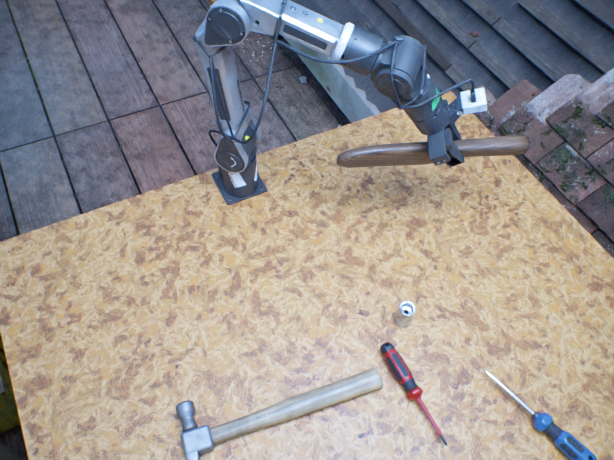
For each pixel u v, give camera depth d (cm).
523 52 165.4
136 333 90.8
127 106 238.3
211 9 73.1
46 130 227.3
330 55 76.6
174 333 91.2
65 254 98.9
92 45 261.4
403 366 87.3
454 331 94.4
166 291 95.7
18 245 99.4
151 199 107.3
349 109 209.2
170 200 107.4
